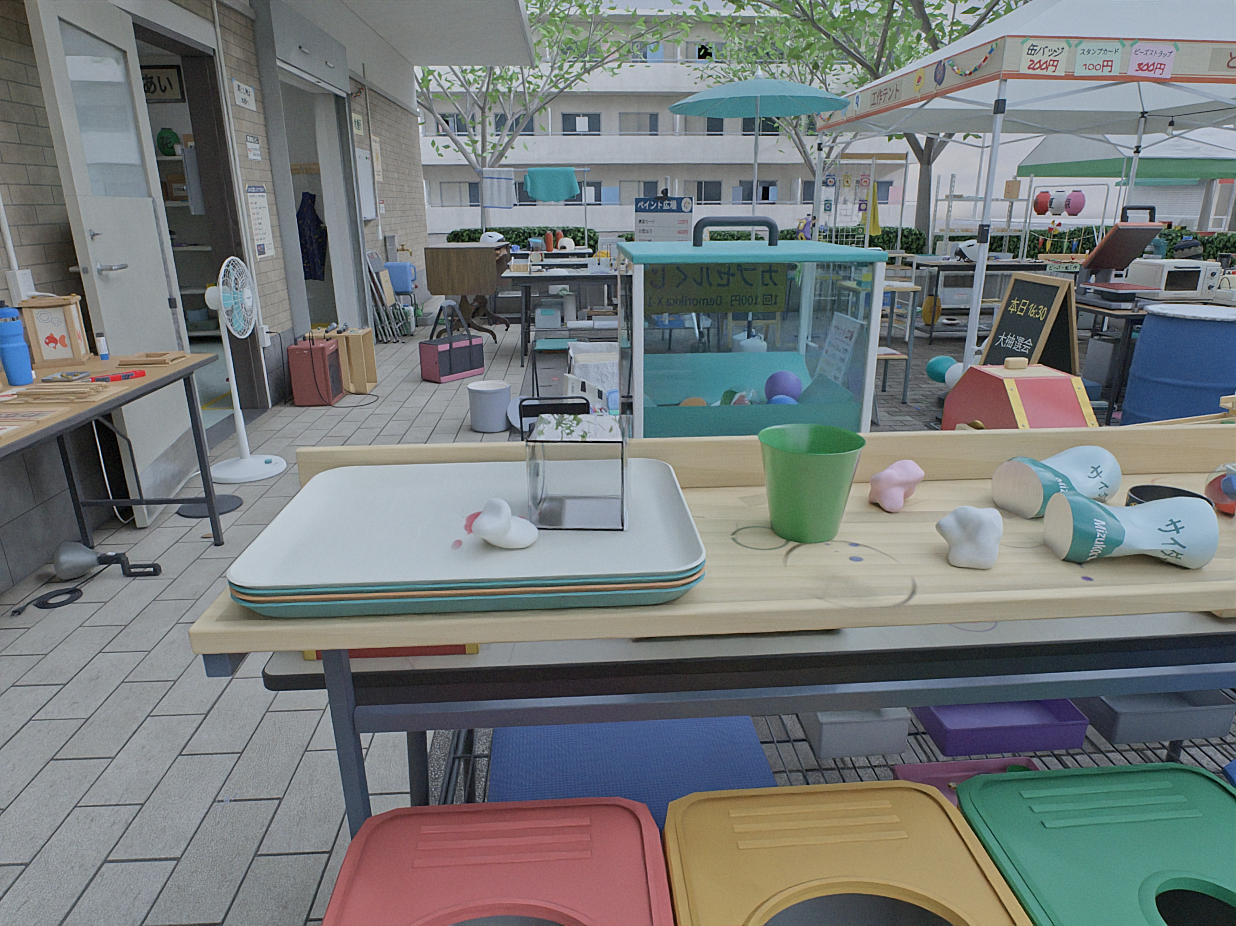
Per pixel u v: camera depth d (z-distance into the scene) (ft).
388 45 27.145
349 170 21.365
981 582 1.859
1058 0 14.839
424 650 2.911
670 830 2.634
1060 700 4.592
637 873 2.464
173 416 11.105
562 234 26.864
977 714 4.697
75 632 7.428
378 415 15.136
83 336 8.694
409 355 21.175
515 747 4.252
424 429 14.160
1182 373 10.645
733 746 4.251
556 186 26.483
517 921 2.873
